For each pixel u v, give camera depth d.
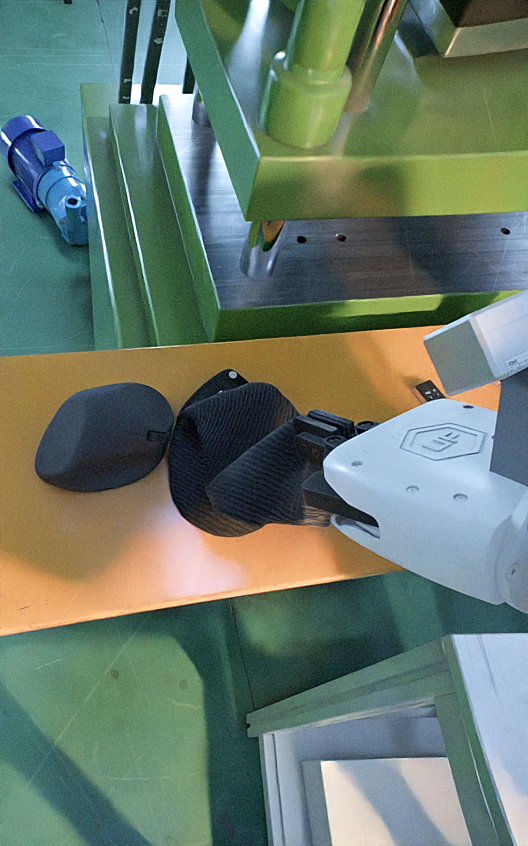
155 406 0.429
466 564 0.231
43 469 0.432
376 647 1.206
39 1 2.459
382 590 1.273
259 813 1.029
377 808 0.835
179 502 0.439
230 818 1.021
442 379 0.205
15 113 2.046
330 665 1.176
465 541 0.227
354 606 1.247
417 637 1.228
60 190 1.646
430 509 0.238
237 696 1.125
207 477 0.448
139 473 0.444
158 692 1.112
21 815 0.989
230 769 1.060
